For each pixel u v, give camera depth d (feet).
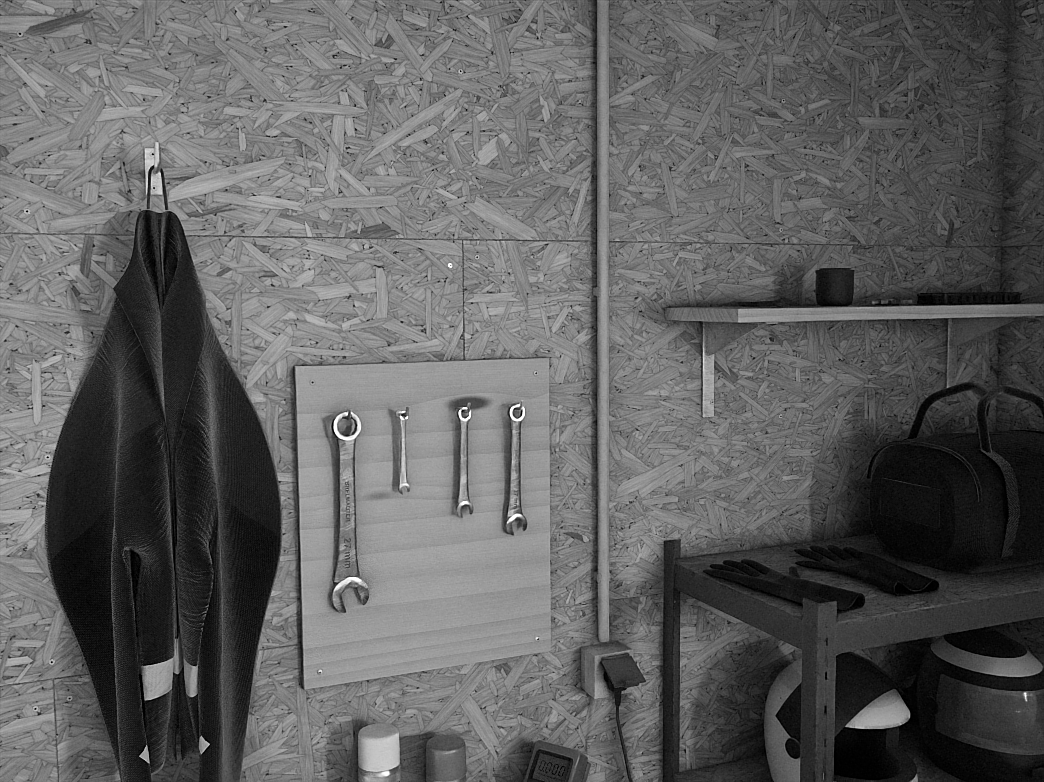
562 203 5.690
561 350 5.755
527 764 5.871
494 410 5.569
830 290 5.930
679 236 6.001
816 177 6.354
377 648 5.410
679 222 5.994
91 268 4.771
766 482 6.379
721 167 6.078
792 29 6.201
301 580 5.224
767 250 6.250
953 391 6.157
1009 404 7.004
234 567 5.082
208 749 4.688
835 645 4.917
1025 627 6.960
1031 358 6.828
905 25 6.536
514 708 5.811
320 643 5.287
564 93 5.644
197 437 4.612
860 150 6.471
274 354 5.132
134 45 4.772
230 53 4.942
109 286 4.808
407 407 5.210
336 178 5.188
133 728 4.528
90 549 4.832
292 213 5.115
